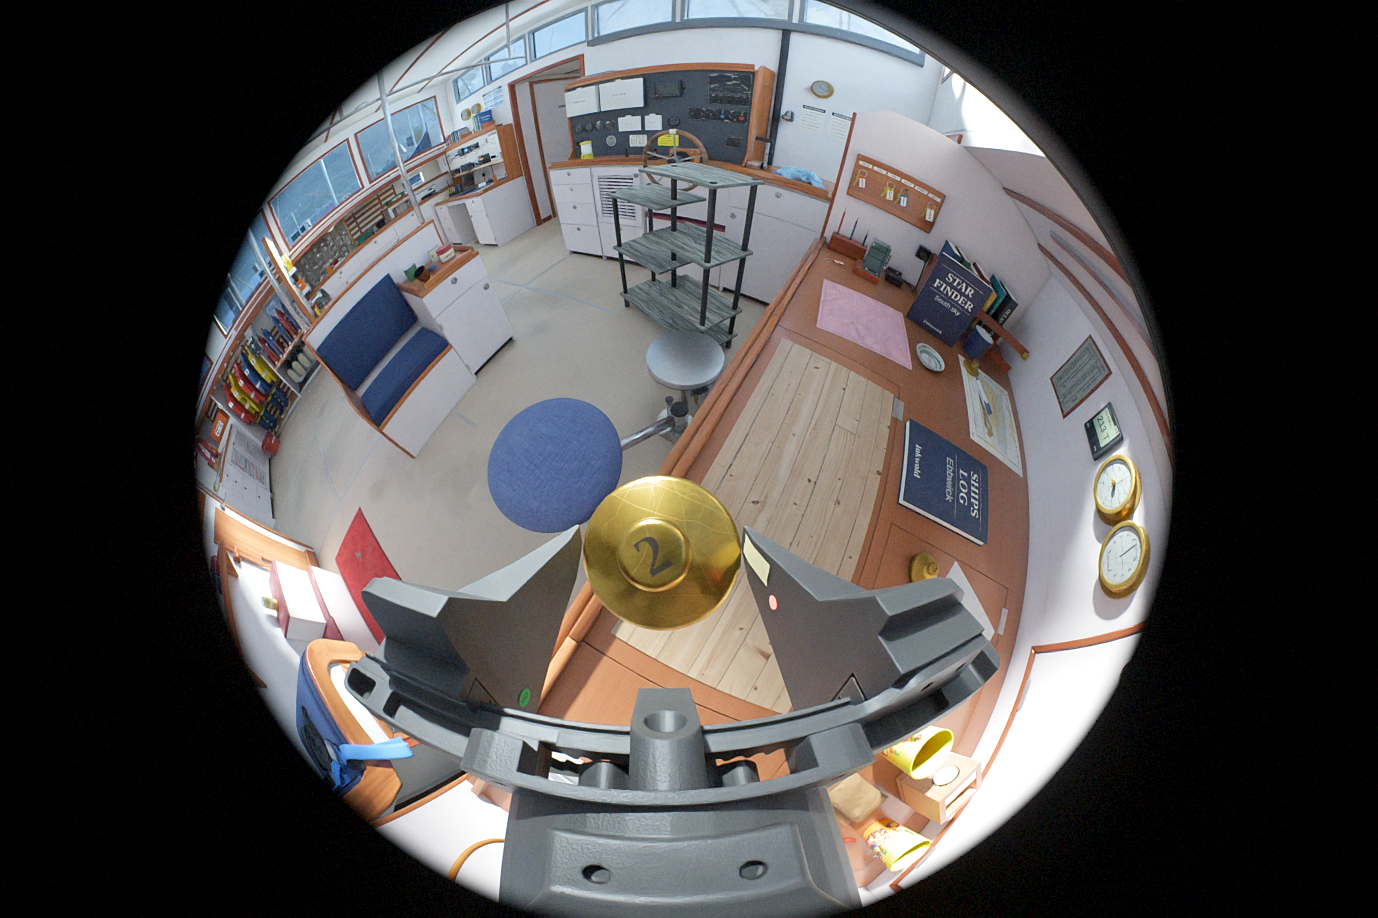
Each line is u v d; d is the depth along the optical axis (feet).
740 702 1.042
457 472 4.419
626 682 1.080
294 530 3.268
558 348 5.709
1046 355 1.464
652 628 0.357
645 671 1.109
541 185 7.935
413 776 1.013
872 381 1.889
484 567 3.747
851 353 2.005
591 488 2.350
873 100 2.181
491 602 0.184
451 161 6.087
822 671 0.203
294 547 2.546
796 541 1.391
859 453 1.618
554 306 6.390
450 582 3.571
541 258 7.670
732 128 3.669
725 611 1.242
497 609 0.190
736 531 0.398
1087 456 0.841
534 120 5.363
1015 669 0.813
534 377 5.358
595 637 1.170
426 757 1.335
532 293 6.714
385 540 3.710
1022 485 1.527
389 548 3.657
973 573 1.255
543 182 7.902
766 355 1.940
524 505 2.240
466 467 4.470
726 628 1.206
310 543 3.271
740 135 3.760
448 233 8.606
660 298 5.000
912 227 2.163
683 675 1.106
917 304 2.146
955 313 1.917
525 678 0.211
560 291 6.689
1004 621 1.059
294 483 3.871
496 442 2.513
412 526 3.903
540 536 4.031
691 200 3.623
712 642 1.176
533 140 6.081
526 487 2.277
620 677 1.089
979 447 1.678
